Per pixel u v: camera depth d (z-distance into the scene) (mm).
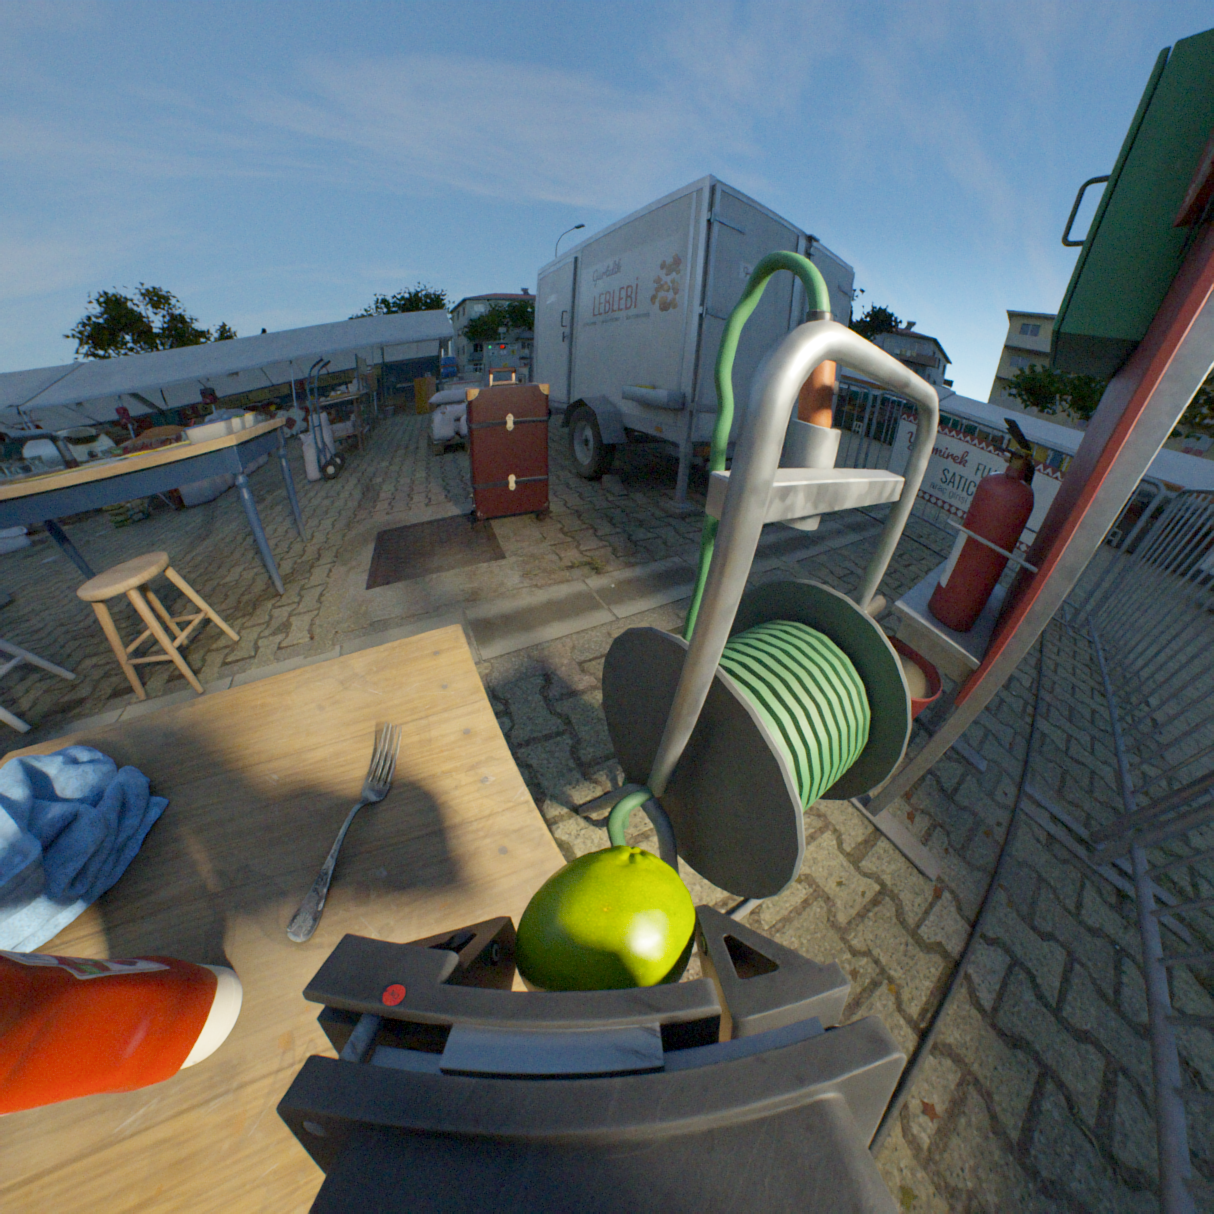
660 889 88
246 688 288
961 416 1920
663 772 319
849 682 357
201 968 84
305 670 329
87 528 1987
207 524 2025
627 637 391
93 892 97
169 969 72
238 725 248
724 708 276
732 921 85
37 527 2010
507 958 78
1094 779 662
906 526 2669
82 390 3117
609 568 1646
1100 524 265
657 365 1910
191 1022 64
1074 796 630
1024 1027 276
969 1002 330
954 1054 277
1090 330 283
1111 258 227
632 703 422
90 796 128
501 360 7218
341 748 263
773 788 243
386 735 286
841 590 1638
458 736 300
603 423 2305
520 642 1218
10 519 490
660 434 2077
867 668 364
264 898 142
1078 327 294
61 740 167
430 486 2555
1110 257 228
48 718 528
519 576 1553
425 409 7223
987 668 436
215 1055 73
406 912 166
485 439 1638
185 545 1692
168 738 210
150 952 94
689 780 351
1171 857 419
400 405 8650
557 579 1547
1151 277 201
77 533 1866
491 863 211
